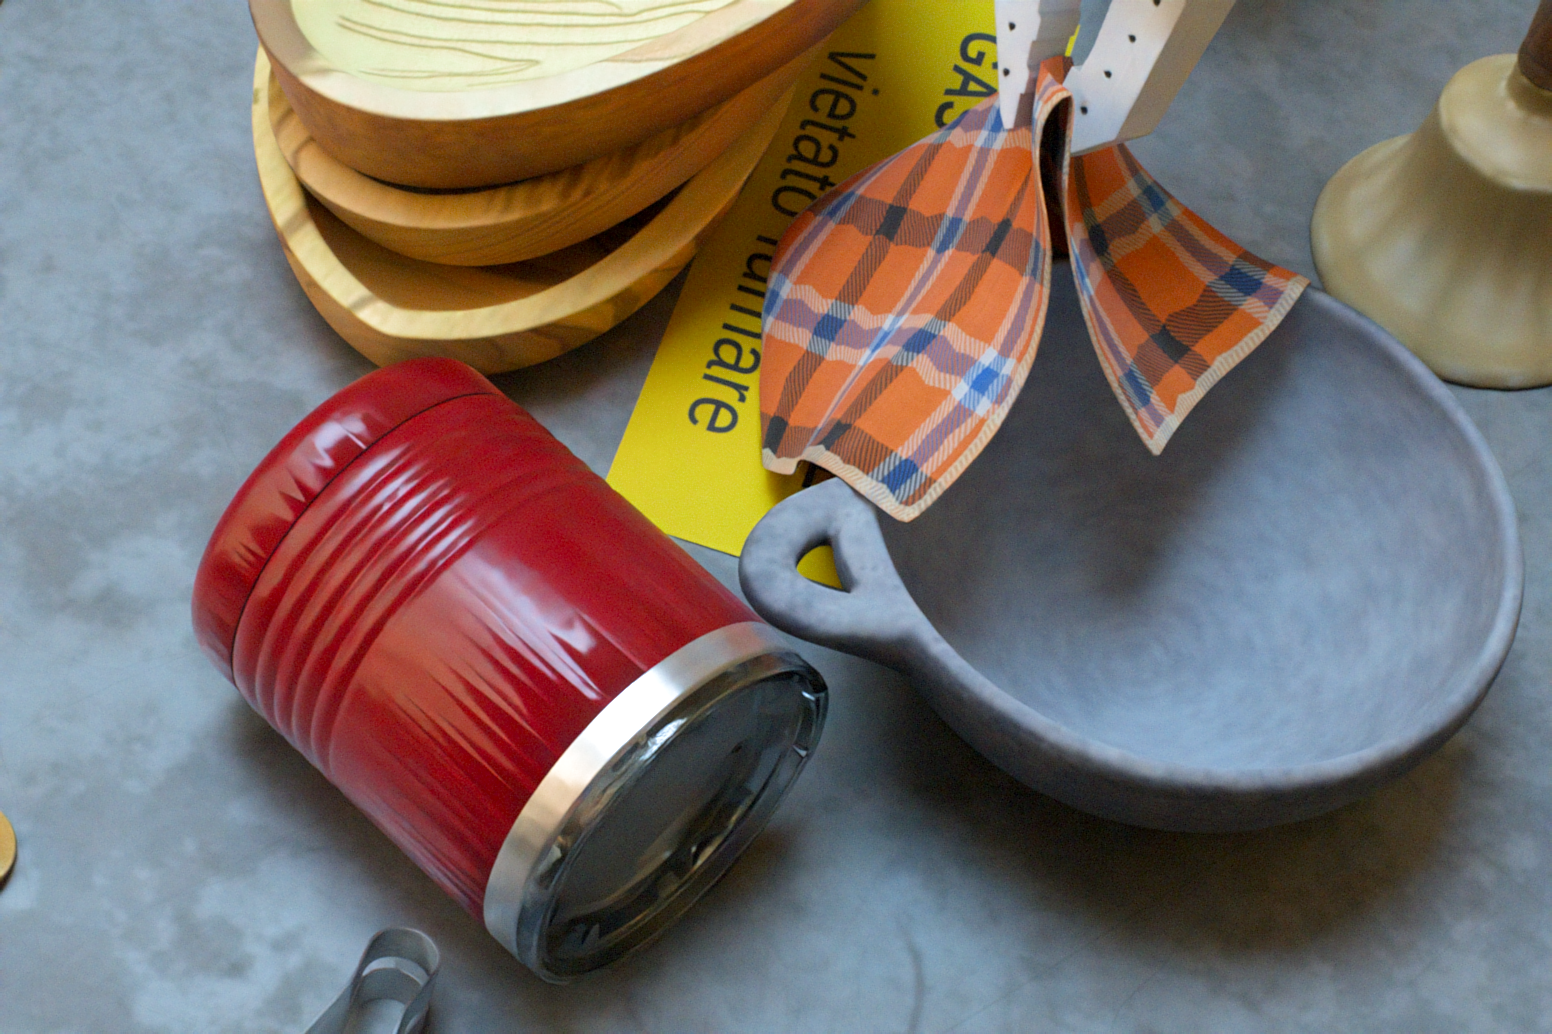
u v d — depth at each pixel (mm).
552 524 910
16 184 1060
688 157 1029
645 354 1056
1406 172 1086
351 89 979
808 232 1054
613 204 1020
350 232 1041
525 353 1030
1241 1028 962
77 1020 921
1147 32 941
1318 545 1019
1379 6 1167
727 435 1043
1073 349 1019
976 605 1002
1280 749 987
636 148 1015
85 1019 922
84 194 1061
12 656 976
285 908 946
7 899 937
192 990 930
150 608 989
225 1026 926
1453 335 1084
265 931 941
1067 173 939
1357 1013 969
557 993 942
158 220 1060
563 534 909
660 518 1025
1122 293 986
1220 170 1121
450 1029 933
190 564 998
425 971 926
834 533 952
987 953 965
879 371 977
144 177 1067
